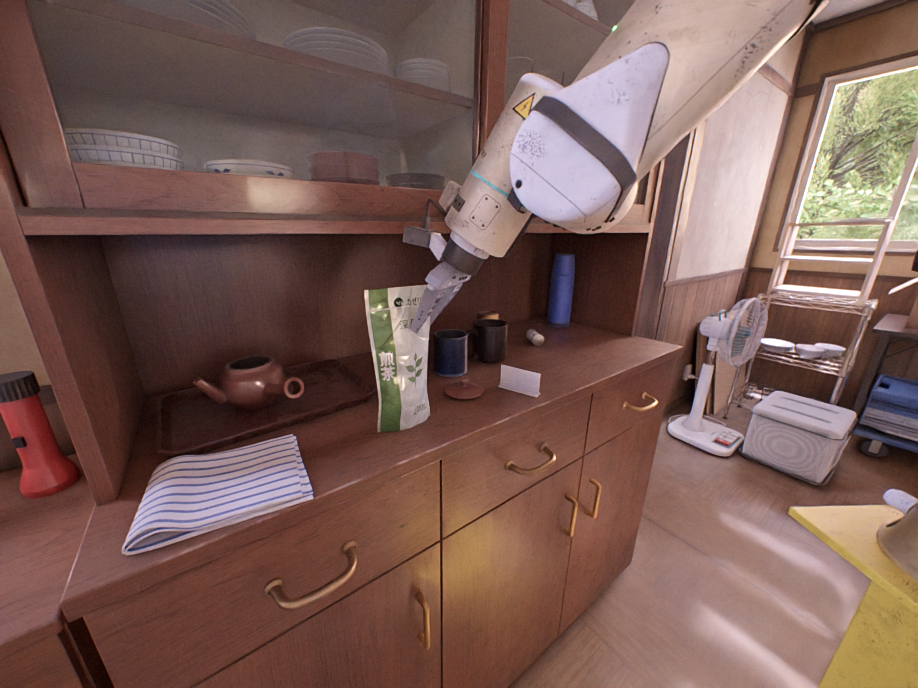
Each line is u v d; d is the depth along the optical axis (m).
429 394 0.709
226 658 0.429
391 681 0.629
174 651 0.390
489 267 1.138
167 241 0.658
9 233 0.329
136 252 0.637
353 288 0.891
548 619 0.961
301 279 0.813
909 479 1.782
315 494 0.439
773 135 2.302
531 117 0.275
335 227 0.499
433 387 0.740
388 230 0.546
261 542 0.418
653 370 0.951
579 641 1.080
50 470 0.555
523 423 0.665
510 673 0.907
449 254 0.481
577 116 0.256
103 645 0.348
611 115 0.249
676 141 0.270
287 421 0.580
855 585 1.249
